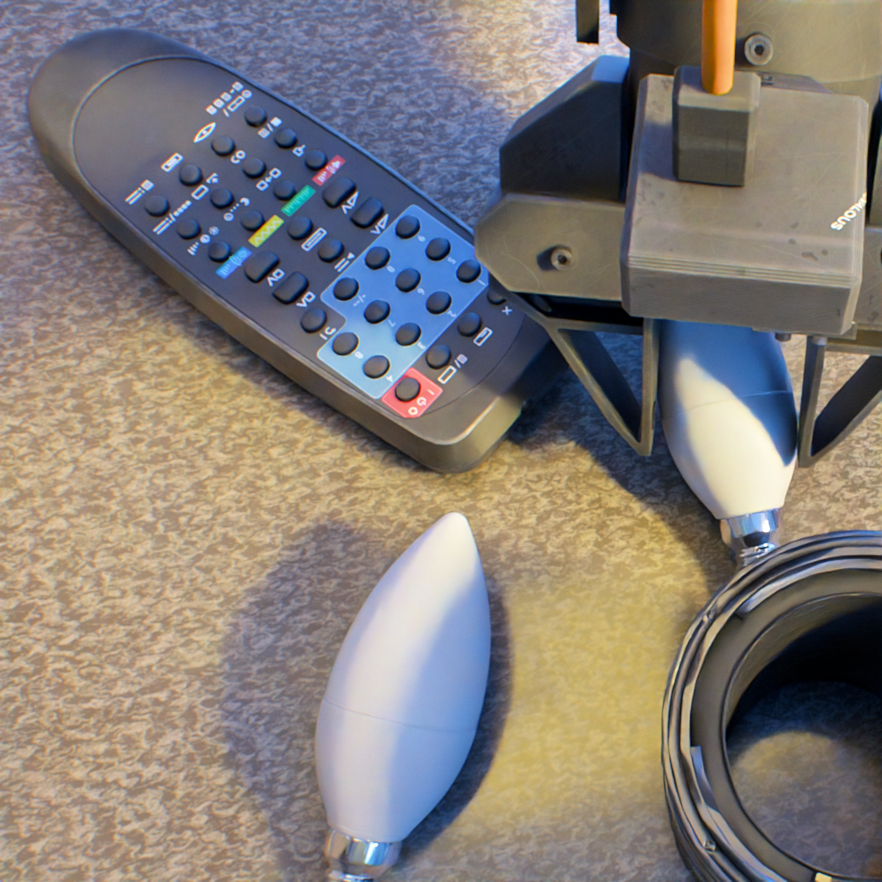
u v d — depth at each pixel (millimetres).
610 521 368
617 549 365
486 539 364
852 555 268
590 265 279
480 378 353
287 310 356
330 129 373
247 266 357
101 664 347
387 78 407
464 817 340
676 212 196
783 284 195
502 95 408
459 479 368
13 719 341
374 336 355
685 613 361
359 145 399
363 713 310
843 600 276
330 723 314
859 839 345
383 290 359
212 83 375
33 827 334
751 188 199
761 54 269
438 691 314
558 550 364
